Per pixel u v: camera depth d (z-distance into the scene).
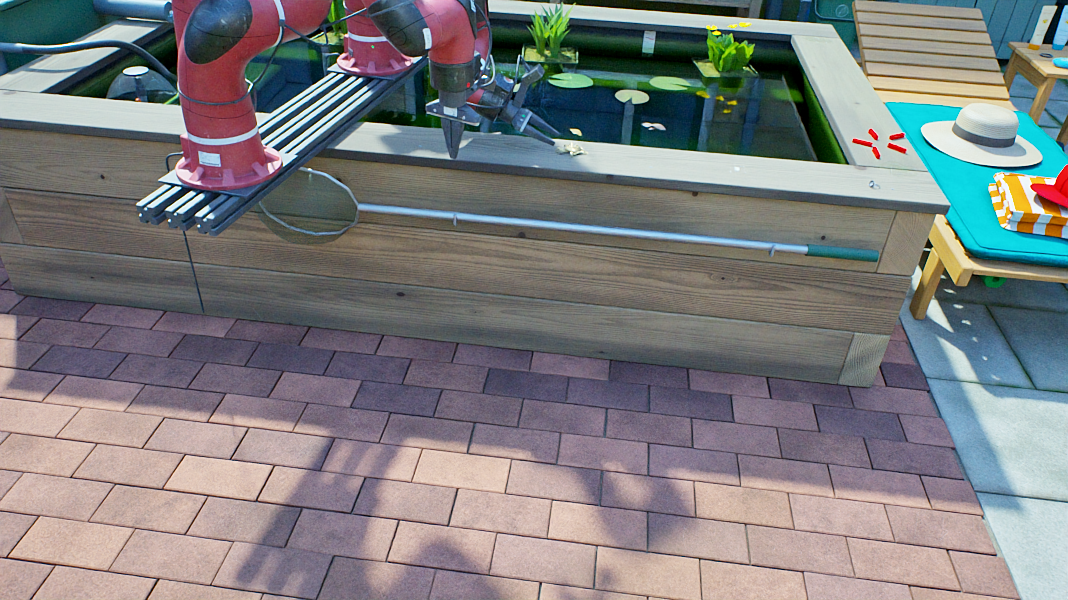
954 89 3.073
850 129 2.076
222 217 1.505
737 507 1.727
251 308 2.175
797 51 2.665
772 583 1.570
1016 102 3.932
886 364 2.161
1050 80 3.025
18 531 1.597
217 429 1.854
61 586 1.499
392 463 1.790
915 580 1.590
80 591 1.492
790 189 1.770
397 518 1.666
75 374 1.994
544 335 2.103
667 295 1.983
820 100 2.296
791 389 2.059
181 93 1.482
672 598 1.534
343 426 1.879
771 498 1.752
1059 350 2.248
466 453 1.832
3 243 2.156
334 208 1.958
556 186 1.849
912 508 1.744
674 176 1.799
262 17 1.412
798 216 1.816
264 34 1.433
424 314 2.112
